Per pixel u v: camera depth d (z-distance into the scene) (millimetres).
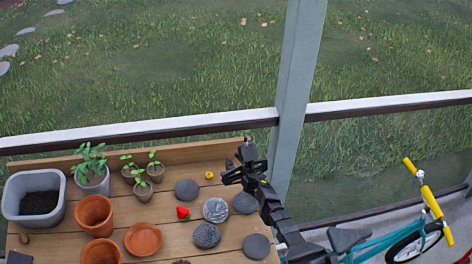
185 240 1050
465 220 2042
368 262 1873
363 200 2198
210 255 1017
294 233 835
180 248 1029
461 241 1923
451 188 2117
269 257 1017
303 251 771
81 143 1176
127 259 991
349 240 1394
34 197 1101
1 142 1126
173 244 1038
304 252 768
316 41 1058
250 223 1102
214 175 1236
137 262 989
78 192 1154
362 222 2073
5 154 1133
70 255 980
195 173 1239
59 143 1155
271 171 1467
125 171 1172
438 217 1331
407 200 2057
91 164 1049
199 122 1235
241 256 1018
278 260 1010
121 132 1188
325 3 971
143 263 985
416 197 2210
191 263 995
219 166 1266
